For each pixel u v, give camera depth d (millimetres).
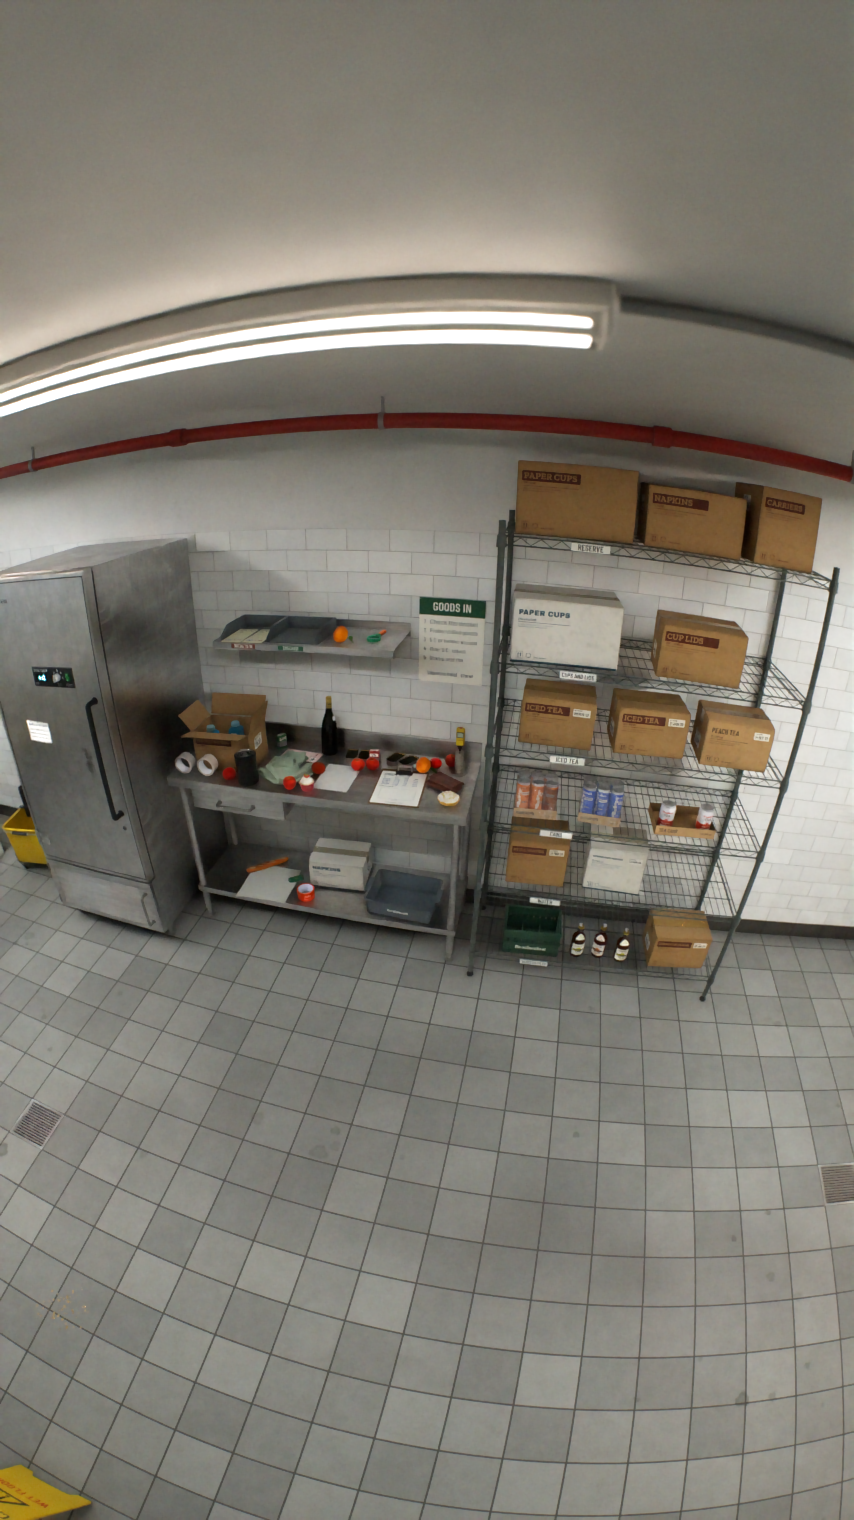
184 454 2559
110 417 1433
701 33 88
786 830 2790
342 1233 1785
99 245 302
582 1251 1695
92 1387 1112
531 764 2951
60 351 559
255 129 188
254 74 138
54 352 561
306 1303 1533
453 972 2970
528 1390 1246
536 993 2837
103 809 2647
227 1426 1093
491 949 3111
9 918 3131
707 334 560
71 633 2225
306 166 238
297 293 496
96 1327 1319
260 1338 1399
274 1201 1882
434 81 153
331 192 278
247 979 2891
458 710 2902
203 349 544
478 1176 2001
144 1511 744
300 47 122
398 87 158
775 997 2690
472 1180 1986
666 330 582
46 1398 1020
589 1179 1959
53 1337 1238
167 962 2955
